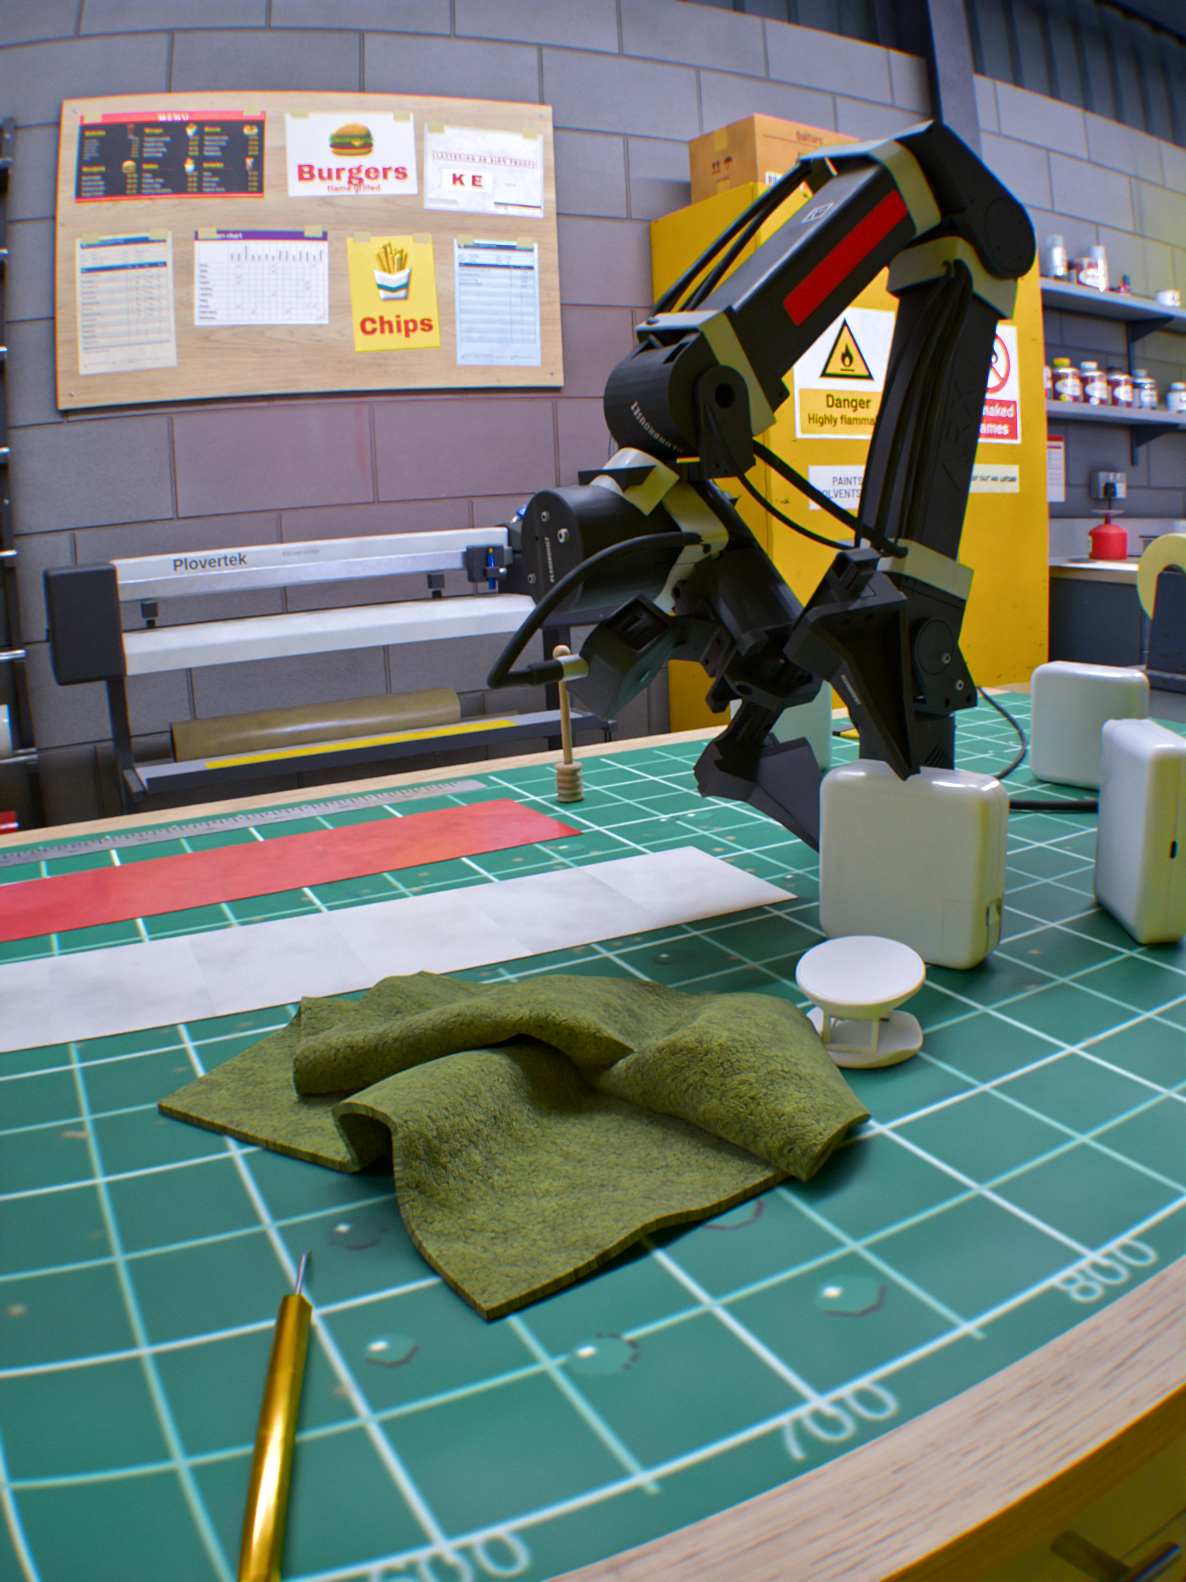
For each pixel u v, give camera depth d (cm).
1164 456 382.8
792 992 51.6
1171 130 400.0
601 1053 41.7
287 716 240.5
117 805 245.8
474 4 246.4
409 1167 34.7
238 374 239.9
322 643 219.0
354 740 228.0
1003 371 279.6
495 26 250.1
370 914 63.7
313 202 239.4
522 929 60.7
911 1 305.9
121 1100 43.2
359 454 257.0
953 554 70.2
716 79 279.2
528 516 59.8
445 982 52.7
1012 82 356.7
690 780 90.7
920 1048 45.4
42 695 234.2
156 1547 21.1
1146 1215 32.6
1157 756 51.2
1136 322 360.6
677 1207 34.7
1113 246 356.3
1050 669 82.7
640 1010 47.5
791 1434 25.5
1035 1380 26.2
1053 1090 41.1
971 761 92.6
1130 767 54.1
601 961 56.3
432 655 273.8
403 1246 34.1
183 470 239.8
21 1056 46.7
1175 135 400.1
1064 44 362.1
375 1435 25.9
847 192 62.5
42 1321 29.3
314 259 242.3
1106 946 53.9
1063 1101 40.2
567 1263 32.4
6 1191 36.1
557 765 85.9
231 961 57.4
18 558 226.8
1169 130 394.9
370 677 267.8
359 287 248.1
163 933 61.7
